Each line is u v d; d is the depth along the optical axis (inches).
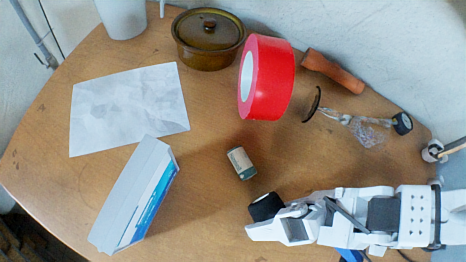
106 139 10.84
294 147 13.08
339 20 13.43
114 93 12.08
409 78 14.67
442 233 3.75
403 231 4.40
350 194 6.55
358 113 15.62
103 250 5.20
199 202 10.64
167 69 13.57
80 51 12.88
